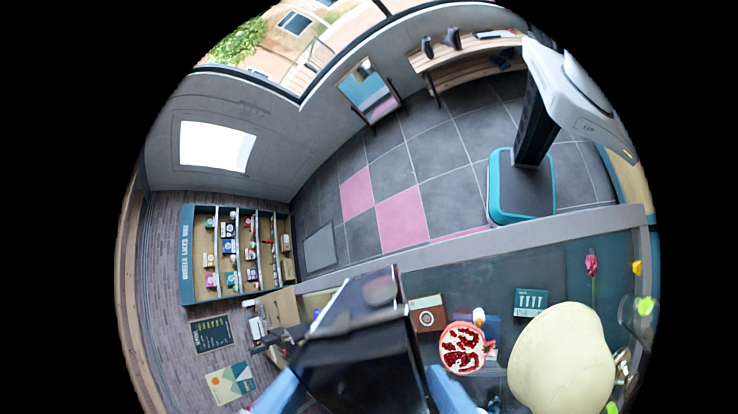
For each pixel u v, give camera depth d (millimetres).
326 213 1922
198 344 1056
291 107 922
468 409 68
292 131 1207
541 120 265
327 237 1938
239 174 1395
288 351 670
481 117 818
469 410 67
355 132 1513
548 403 112
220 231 1501
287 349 668
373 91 912
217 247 1463
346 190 1680
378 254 1518
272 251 2186
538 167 528
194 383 845
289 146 1394
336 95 969
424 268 313
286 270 2269
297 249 2479
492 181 732
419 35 449
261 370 1774
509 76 541
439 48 485
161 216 628
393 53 630
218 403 1044
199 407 769
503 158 637
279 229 2404
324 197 1925
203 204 1122
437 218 1165
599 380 61
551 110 120
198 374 943
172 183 653
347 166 1640
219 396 1098
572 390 88
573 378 93
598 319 117
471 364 226
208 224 1292
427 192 1180
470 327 224
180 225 853
